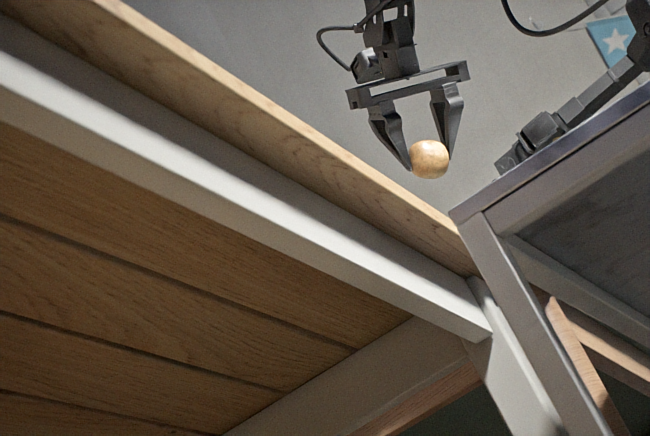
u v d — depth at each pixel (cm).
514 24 152.2
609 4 388.7
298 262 126.6
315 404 151.6
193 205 95.4
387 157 397.7
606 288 144.8
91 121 83.5
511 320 111.6
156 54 91.2
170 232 112.0
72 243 108.1
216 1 435.4
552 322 158.5
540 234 124.8
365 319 144.7
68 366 124.8
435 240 135.2
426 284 130.8
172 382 137.6
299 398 152.5
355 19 413.0
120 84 91.4
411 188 392.3
